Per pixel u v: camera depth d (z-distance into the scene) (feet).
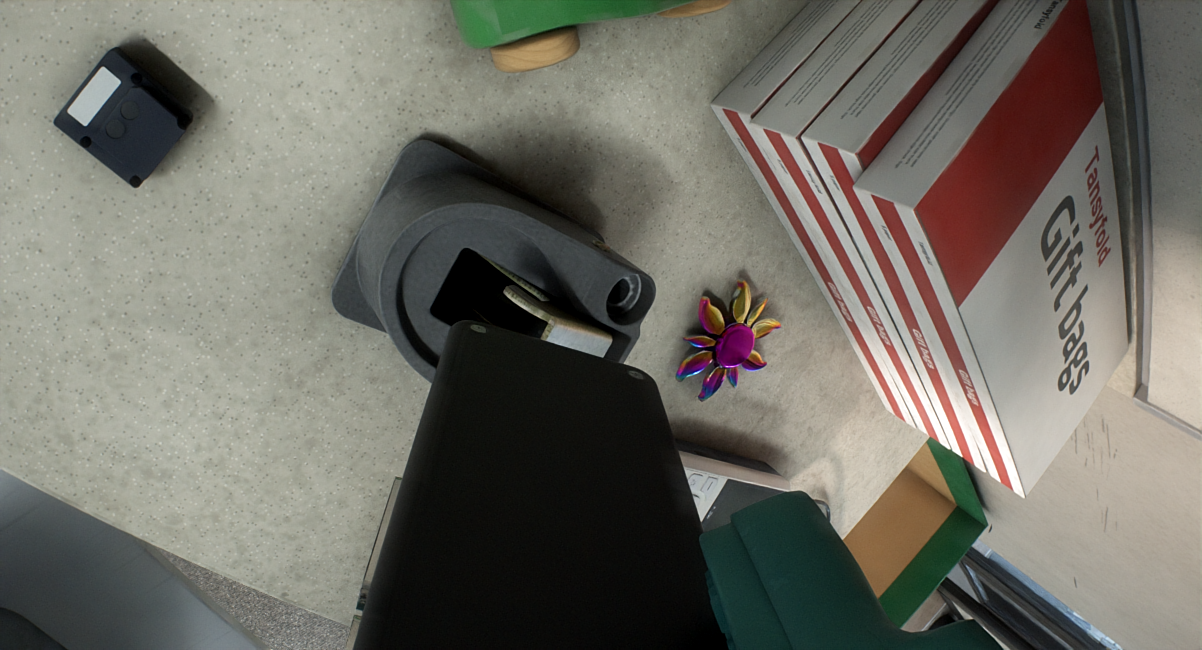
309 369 0.911
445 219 0.758
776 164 1.015
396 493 0.252
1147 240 1.165
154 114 0.645
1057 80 0.814
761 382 1.384
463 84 0.855
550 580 0.218
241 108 0.735
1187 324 1.183
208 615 1.292
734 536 0.184
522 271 0.795
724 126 1.072
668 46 0.972
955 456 3.250
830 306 1.387
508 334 0.388
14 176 0.631
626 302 0.855
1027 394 1.150
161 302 0.775
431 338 0.803
